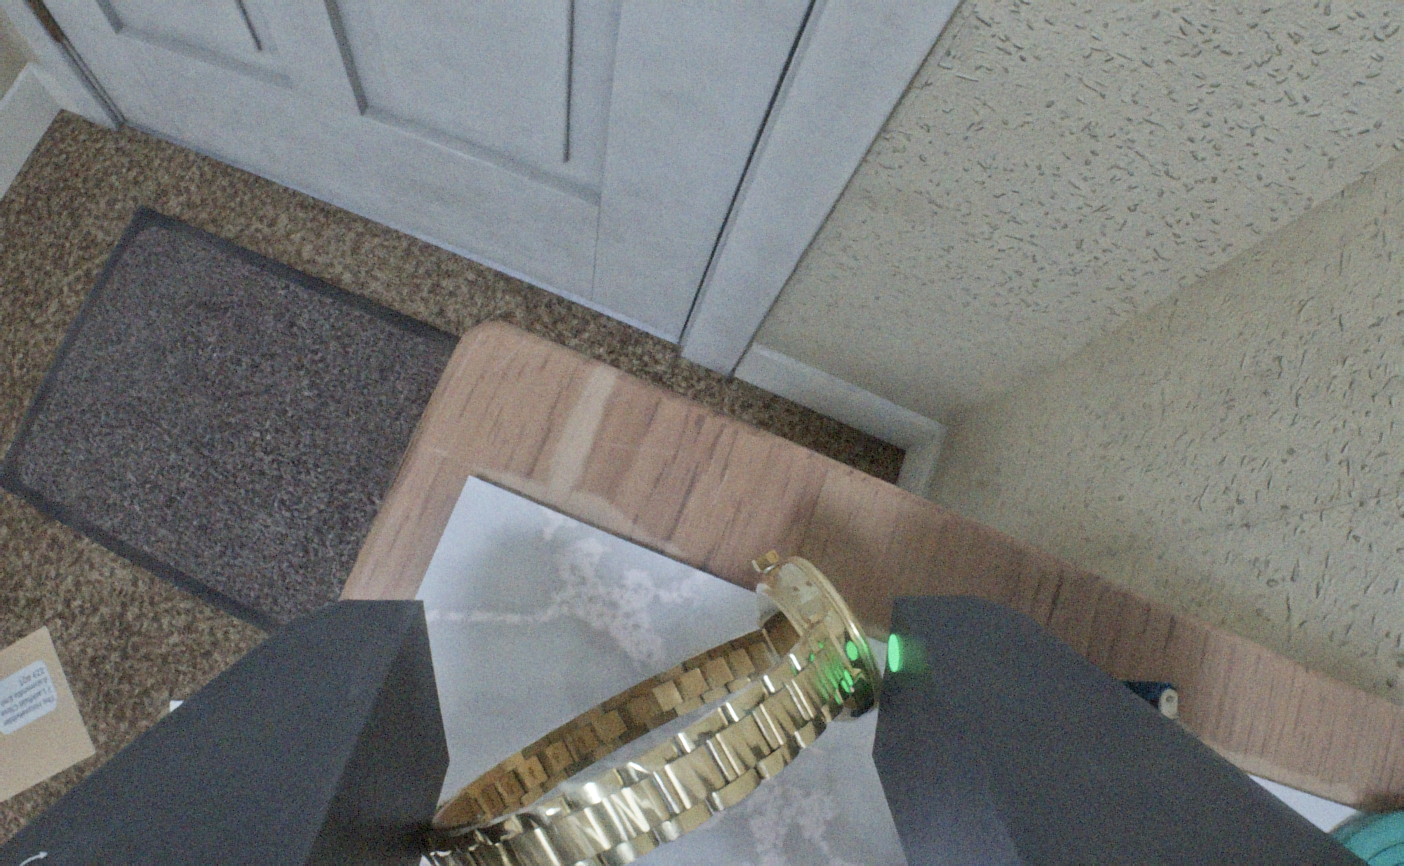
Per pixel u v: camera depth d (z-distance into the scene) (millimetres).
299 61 688
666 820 72
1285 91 360
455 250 988
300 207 968
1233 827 61
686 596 148
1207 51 363
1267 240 461
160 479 858
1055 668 85
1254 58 352
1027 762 71
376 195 918
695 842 138
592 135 687
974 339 737
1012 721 76
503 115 688
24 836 54
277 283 933
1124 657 163
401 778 83
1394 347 328
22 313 870
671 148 642
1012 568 163
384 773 78
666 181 690
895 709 97
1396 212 348
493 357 155
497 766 123
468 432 151
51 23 725
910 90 483
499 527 145
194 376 891
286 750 69
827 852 142
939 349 780
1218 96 386
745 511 156
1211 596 406
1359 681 286
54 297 883
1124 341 609
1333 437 354
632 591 146
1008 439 762
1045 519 631
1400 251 339
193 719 71
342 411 915
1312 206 421
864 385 922
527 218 845
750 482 158
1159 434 517
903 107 500
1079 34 392
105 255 907
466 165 781
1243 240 476
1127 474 538
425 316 966
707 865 138
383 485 906
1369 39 307
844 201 619
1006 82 446
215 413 887
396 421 924
